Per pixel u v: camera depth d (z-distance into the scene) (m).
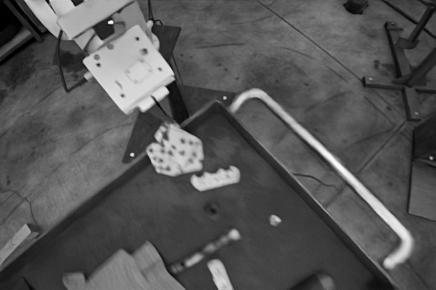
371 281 0.374
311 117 1.383
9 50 1.578
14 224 1.234
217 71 1.525
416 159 1.223
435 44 1.545
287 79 1.481
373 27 1.610
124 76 0.347
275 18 1.665
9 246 1.035
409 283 1.049
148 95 0.375
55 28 0.381
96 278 0.383
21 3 1.430
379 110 1.380
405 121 1.351
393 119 1.356
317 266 0.388
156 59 0.361
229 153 0.465
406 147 1.292
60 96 1.520
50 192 1.294
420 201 1.167
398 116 1.361
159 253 0.407
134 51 0.350
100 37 0.312
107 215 0.434
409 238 0.344
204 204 0.433
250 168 0.453
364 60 1.510
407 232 0.346
